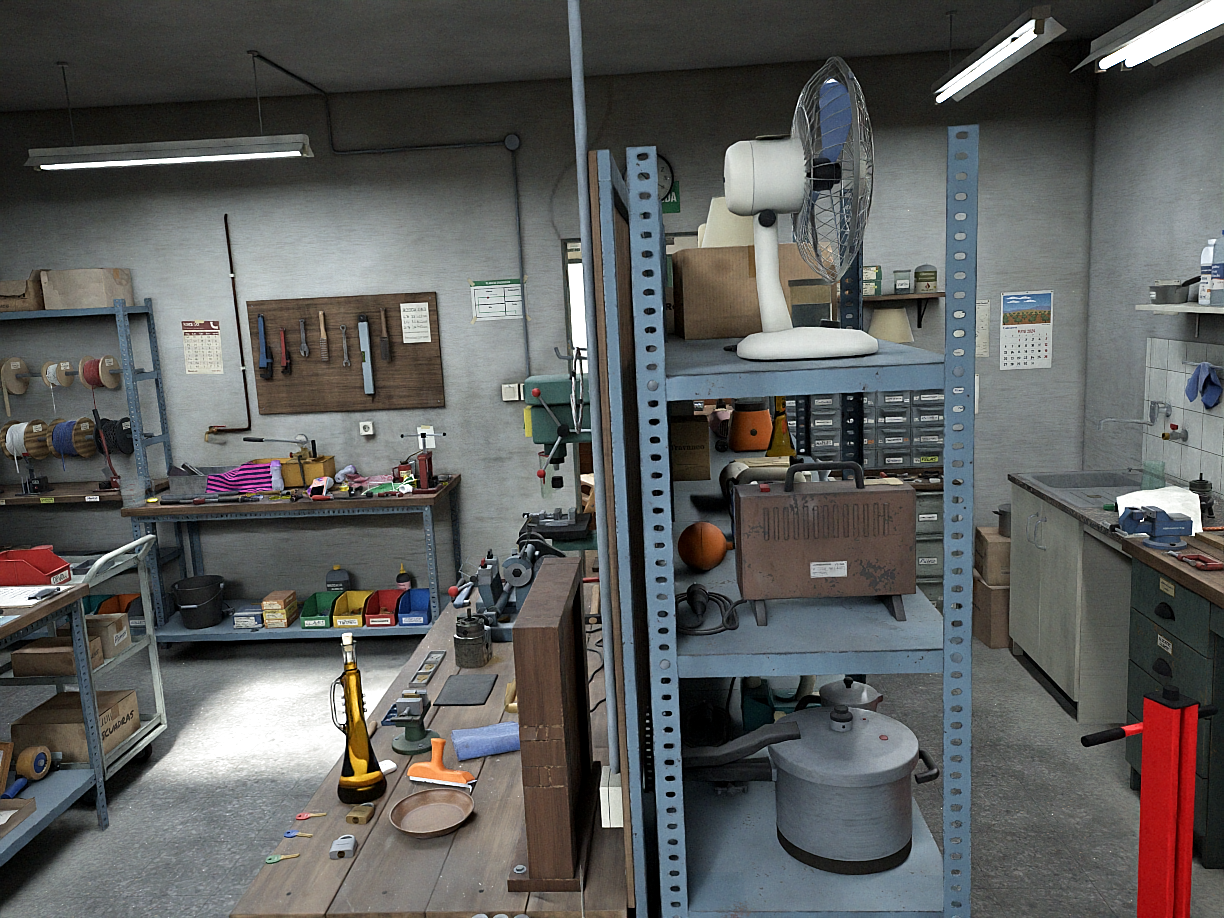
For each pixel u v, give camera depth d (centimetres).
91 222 526.6
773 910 144.1
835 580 148.5
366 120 508.1
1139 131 440.8
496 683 233.2
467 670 242.3
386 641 527.0
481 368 526.6
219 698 462.4
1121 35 264.4
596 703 217.6
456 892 152.4
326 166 513.5
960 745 137.6
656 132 499.8
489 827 170.4
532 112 502.1
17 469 526.5
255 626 504.1
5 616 307.5
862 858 150.2
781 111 494.2
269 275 525.3
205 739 419.2
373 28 391.6
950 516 132.1
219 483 515.4
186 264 527.2
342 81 481.5
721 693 220.7
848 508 146.6
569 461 532.3
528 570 268.1
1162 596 309.9
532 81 499.5
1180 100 405.7
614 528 135.6
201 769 392.2
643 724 194.6
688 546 174.4
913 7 403.2
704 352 173.9
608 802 151.9
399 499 478.2
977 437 516.0
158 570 527.1
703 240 300.6
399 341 525.1
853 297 205.7
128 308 509.6
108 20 366.4
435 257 517.9
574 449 530.6
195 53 417.6
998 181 493.4
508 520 540.2
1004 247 498.7
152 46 404.0
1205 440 394.0
